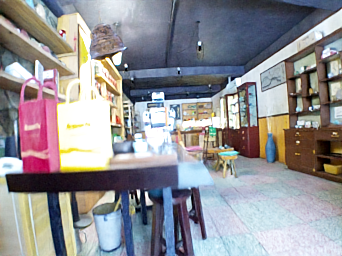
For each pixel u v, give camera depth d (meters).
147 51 4.033
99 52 2.058
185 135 6.998
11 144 0.941
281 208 1.732
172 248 0.853
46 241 0.865
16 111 1.313
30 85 1.183
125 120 6.245
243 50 4.252
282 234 1.297
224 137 6.625
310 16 2.657
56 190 0.615
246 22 3.037
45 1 1.627
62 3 1.878
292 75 3.227
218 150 3.634
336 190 1.913
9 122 1.214
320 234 1.189
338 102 2.293
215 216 1.760
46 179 0.614
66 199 1.132
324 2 2.016
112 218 1.286
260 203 1.929
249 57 4.709
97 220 1.265
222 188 2.593
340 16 2.114
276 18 2.874
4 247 0.727
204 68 5.275
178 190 1.049
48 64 1.566
